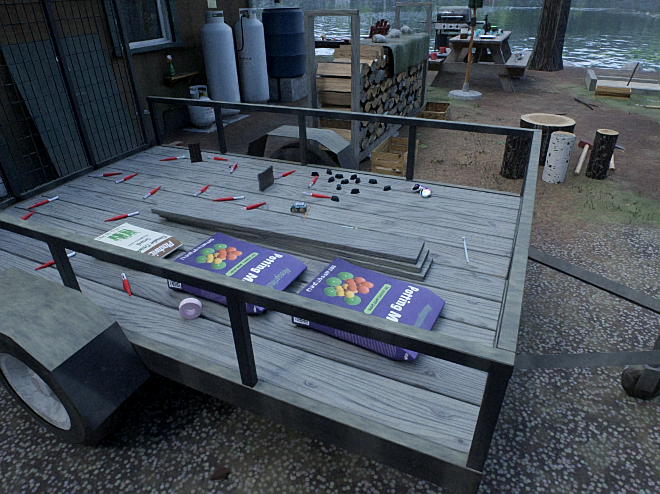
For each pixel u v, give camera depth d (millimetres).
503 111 5471
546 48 8023
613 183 3413
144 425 1575
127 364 1275
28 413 1514
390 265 1574
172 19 4649
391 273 1578
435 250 1720
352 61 3205
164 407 1645
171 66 4697
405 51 4196
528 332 1956
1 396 1695
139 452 1479
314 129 2705
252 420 1588
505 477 1372
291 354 1246
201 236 1864
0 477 1396
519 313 866
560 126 3575
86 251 1159
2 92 3293
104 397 1204
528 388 1681
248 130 4948
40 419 1482
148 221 2001
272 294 941
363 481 1377
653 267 2377
